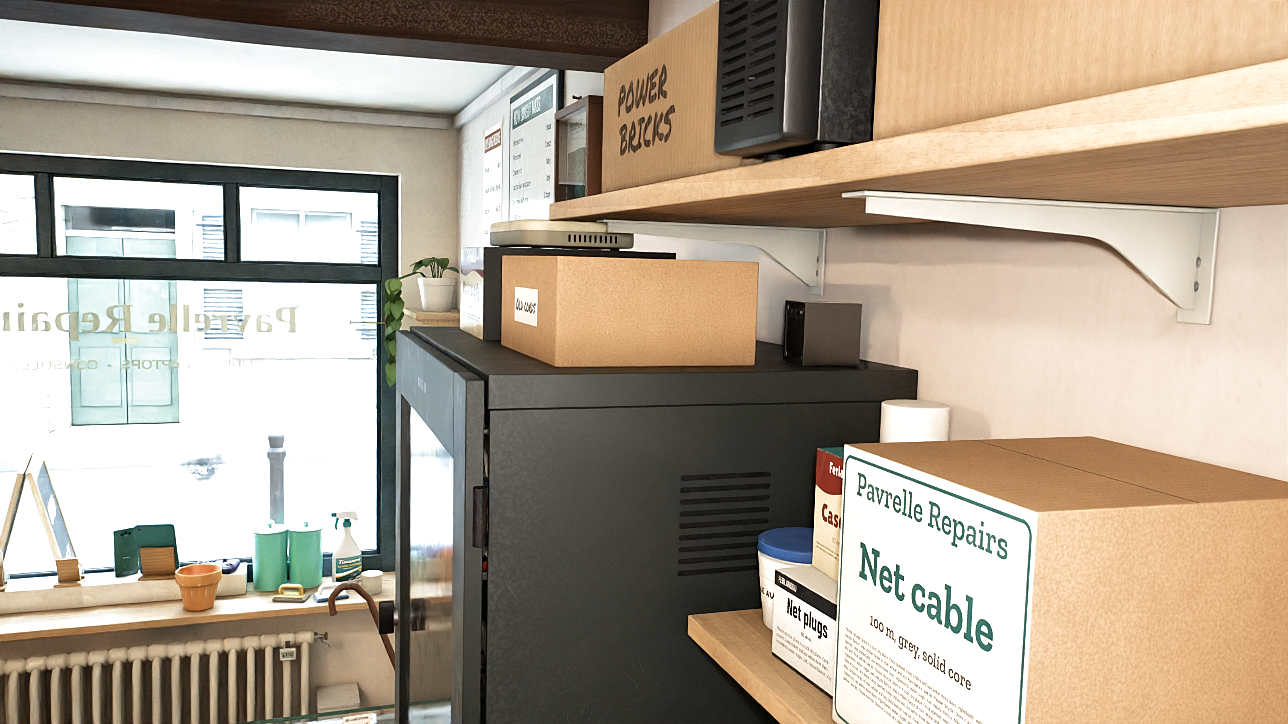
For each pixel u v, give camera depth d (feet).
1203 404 2.253
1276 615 1.818
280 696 12.194
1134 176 1.549
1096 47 1.280
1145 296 2.400
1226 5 1.114
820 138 1.845
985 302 2.945
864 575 2.145
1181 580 1.743
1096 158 1.321
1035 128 1.316
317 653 12.281
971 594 1.799
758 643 2.730
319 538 12.104
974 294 2.992
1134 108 1.164
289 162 11.596
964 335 3.038
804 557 2.721
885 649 2.069
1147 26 1.209
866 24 1.853
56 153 10.845
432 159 12.108
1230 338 2.188
